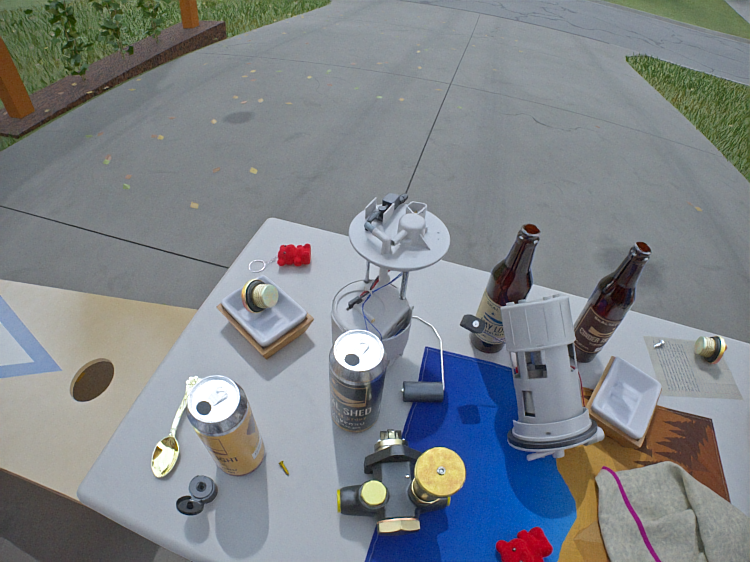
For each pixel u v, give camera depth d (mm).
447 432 574
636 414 574
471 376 641
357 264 793
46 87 3187
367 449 551
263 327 651
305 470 524
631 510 486
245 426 433
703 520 462
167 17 5828
